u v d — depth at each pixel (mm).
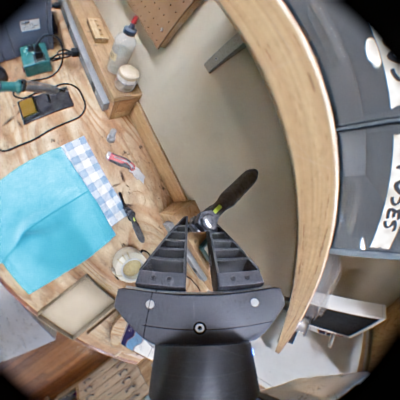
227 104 217
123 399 420
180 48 189
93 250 353
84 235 338
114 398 420
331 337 159
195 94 245
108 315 348
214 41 148
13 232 199
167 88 277
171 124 343
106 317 341
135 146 452
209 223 117
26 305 190
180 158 400
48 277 253
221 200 147
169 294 76
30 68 161
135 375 646
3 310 166
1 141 171
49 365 450
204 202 439
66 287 286
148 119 393
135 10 140
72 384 494
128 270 372
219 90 208
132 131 442
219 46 151
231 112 222
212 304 69
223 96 211
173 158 422
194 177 405
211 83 208
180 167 424
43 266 249
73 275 307
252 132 218
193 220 159
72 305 284
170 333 54
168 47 200
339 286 202
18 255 204
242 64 153
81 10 148
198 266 535
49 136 268
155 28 160
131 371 686
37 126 239
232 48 133
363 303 91
